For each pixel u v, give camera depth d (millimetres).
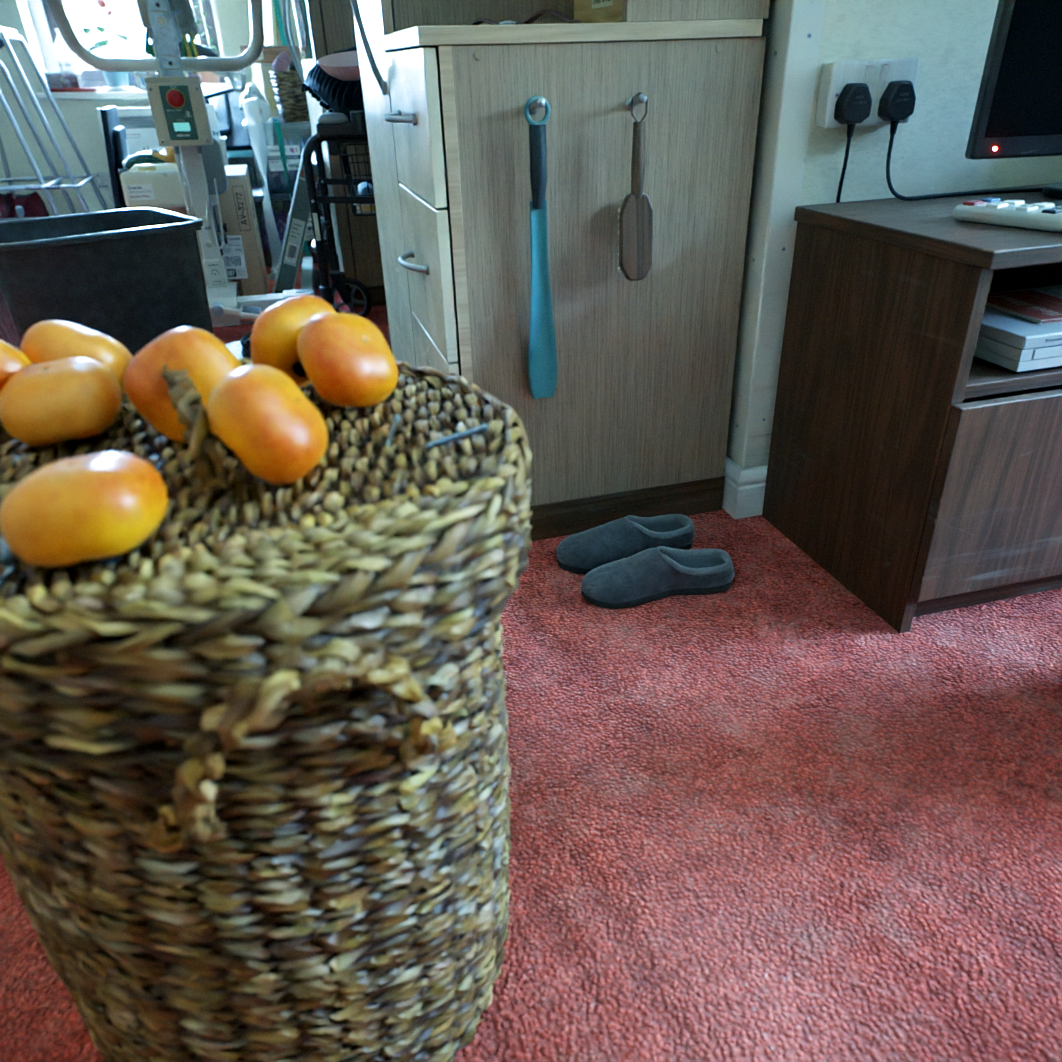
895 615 1269
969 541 1193
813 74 1276
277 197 3667
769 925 847
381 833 560
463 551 488
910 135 1366
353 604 444
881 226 1160
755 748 1062
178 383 542
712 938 835
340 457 586
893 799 986
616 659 1228
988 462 1136
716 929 844
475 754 622
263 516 508
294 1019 593
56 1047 764
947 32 1308
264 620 417
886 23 1276
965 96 1362
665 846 933
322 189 2726
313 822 522
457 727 583
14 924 874
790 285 1399
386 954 603
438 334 1392
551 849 933
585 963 815
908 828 949
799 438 1441
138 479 440
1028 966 807
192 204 2561
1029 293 1264
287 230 2796
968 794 991
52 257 1544
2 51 4286
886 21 1275
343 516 495
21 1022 786
